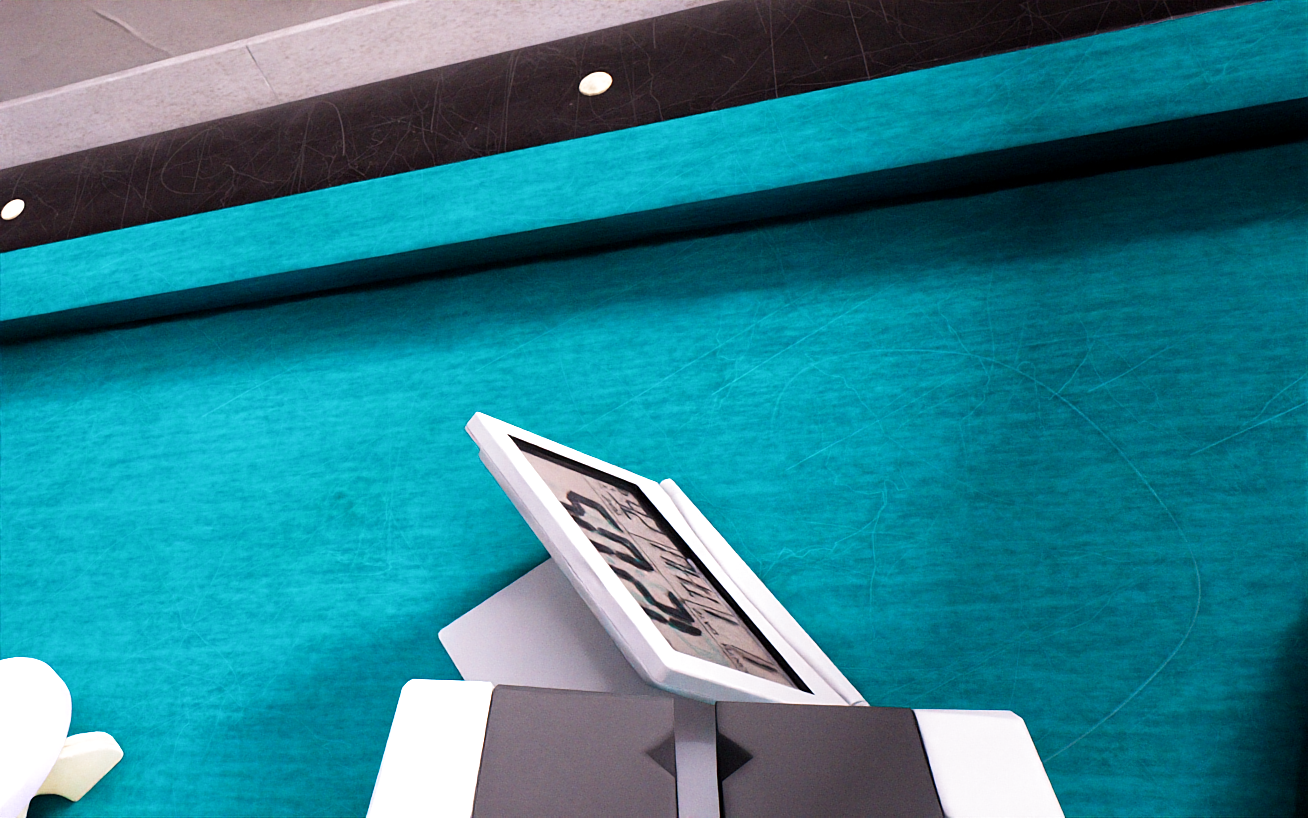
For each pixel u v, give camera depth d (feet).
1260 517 1.415
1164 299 1.601
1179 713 1.341
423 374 2.034
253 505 2.025
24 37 6.953
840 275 1.817
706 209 1.879
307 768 1.724
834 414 1.699
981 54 1.767
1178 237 1.640
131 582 2.039
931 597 1.513
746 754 0.254
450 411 1.969
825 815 0.235
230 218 2.239
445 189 2.055
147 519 2.102
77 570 2.102
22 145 7.423
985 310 1.694
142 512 2.116
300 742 1.751
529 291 2.040
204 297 2.256
